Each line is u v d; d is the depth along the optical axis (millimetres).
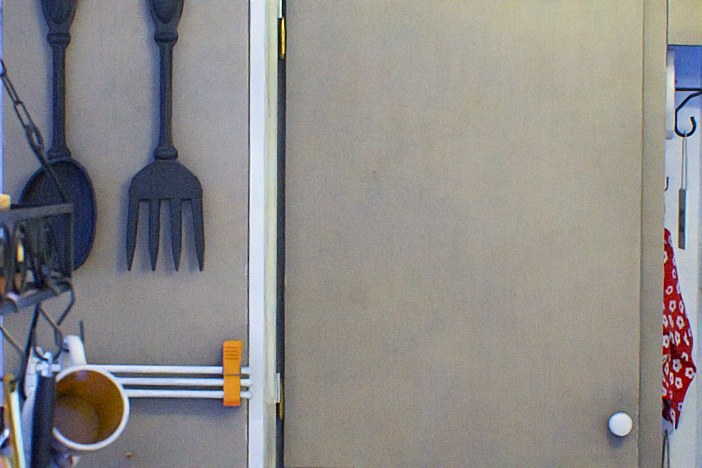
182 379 2477
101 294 2504
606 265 2753
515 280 2758
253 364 2504
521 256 2756
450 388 2767
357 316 2767
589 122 2745
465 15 2744
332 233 2763
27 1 2491
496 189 2753
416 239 2759
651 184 2765
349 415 2773
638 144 2744
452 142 2752
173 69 2489
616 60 2740
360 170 2758
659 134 2762
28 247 1620
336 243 2763
